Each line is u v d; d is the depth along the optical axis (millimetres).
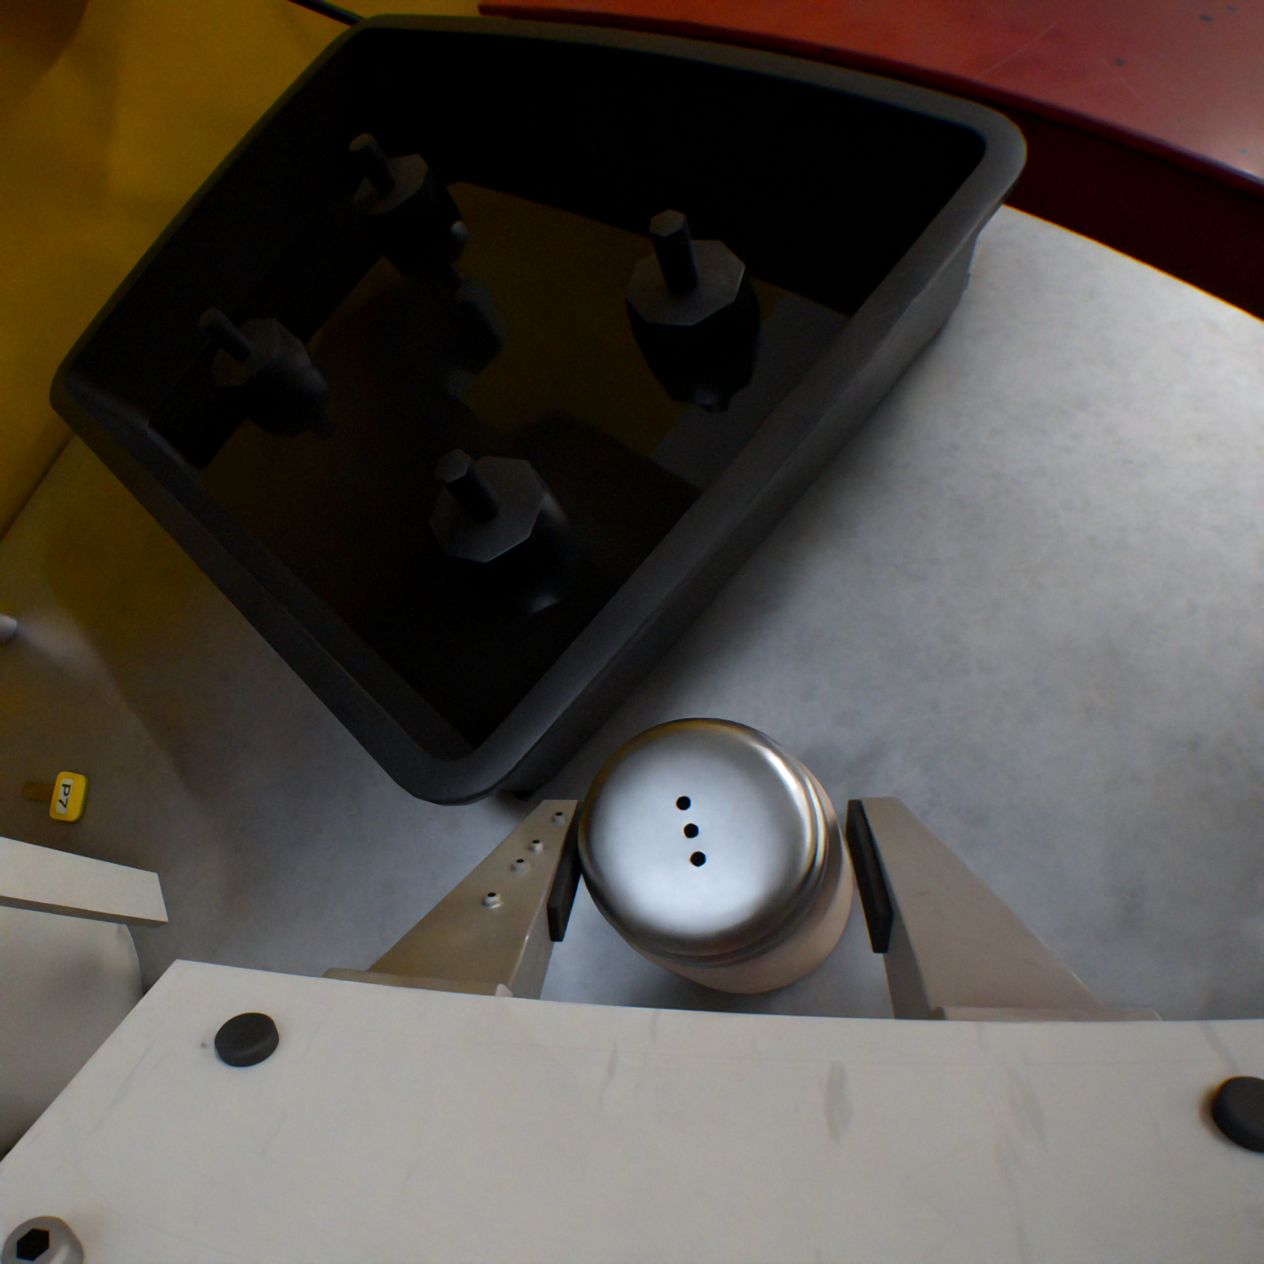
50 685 389
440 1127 59
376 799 270
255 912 287
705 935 107
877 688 193
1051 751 165
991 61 188
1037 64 179
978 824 172
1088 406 171
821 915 120
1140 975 143
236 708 315
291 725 298
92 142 347
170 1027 77
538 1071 62
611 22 289
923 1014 76
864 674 195
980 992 73
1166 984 139
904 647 191
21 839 374
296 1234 52
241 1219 54
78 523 411
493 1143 56
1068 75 173
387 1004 73
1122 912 149
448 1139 57
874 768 189
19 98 312
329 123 327
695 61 197
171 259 337
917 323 179
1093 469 169
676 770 114
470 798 187
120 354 355
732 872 106
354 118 331
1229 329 149
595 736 234
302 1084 66
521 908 111
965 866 95
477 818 249
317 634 233
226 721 316
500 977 97
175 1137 63
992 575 181
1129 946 146
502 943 104
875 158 180
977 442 188
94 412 336
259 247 354
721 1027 61
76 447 433
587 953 221
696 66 199
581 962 221
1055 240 180
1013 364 184
